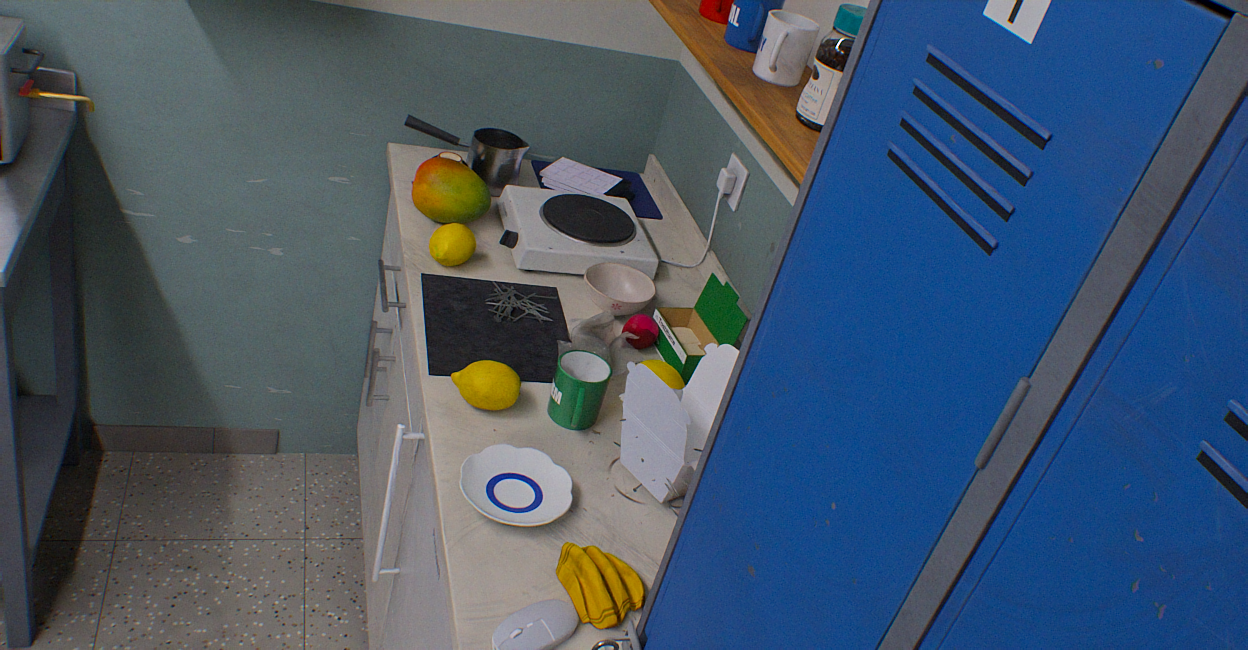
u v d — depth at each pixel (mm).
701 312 1760
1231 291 432
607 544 1331
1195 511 441
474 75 2165
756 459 825
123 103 2020
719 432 895
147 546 2257
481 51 2139
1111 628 479
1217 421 434
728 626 852
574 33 2167
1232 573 423
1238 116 435
